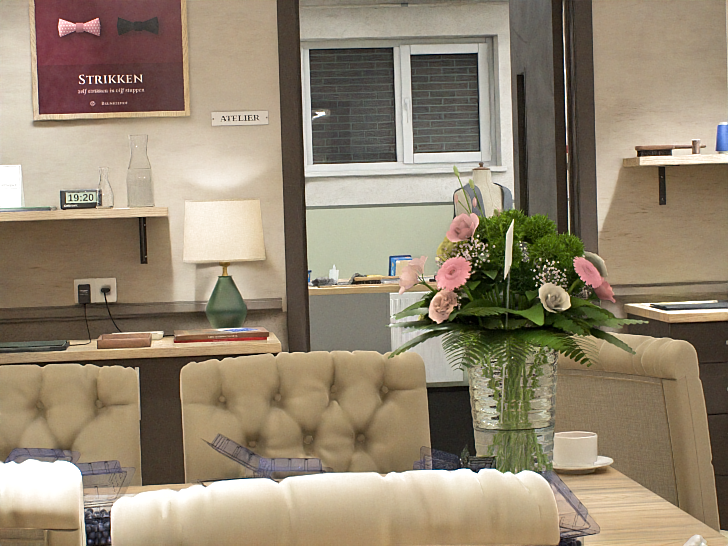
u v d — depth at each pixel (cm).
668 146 595.8
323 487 188.9
